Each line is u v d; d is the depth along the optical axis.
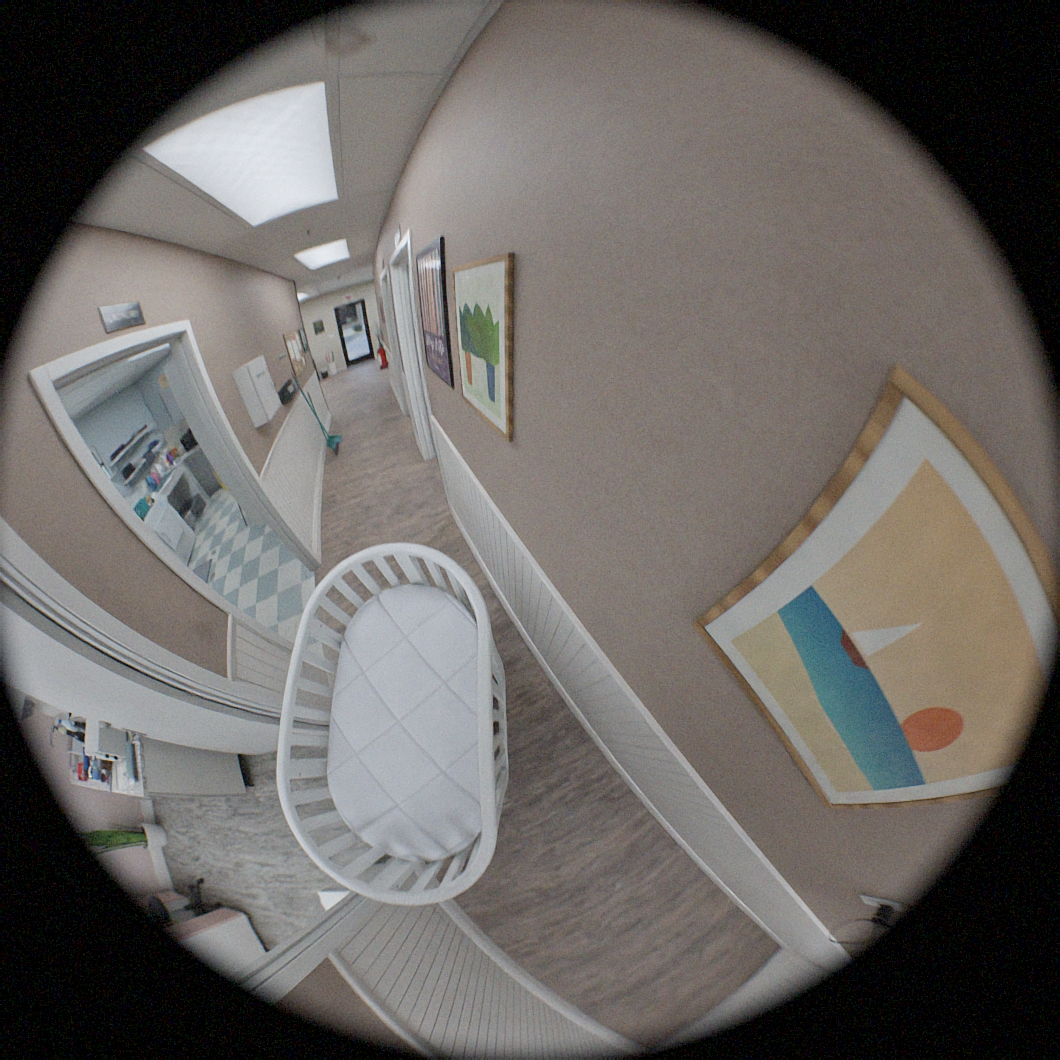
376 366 5.833
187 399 0.592
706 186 0.071
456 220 0.408
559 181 0.170
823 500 0.133
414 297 0.983
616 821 0.792
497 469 0.867
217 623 0.513
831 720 0.115
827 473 0.130
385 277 1.876
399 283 1.421
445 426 1.329
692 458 0.269
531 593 1.071
